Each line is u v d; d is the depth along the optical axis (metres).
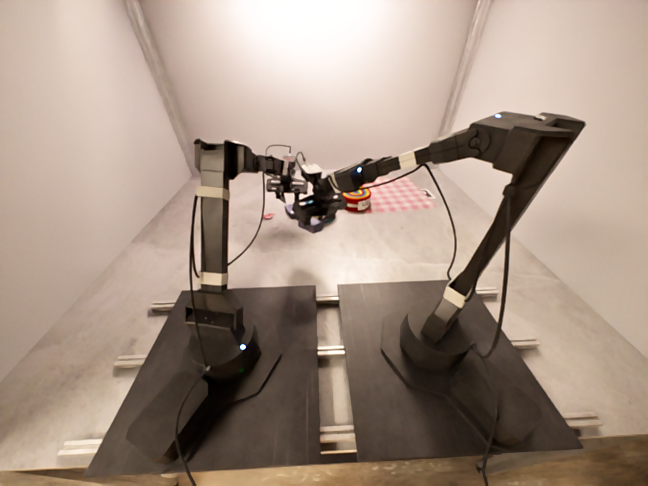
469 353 0.496
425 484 0.997
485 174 0.982
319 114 1.175
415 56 1.040
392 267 0.745
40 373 0.512
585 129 0.616
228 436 0.402
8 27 0.534
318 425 0.412
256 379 0.463
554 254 0.709
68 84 0.662
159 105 1.056
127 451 0.389
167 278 0.723
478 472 1.022
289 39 0.986
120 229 0.820
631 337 0.541
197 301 0.411
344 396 0.470
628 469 1.023
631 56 0.523
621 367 0.504
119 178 0.824
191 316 0.423
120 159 0.831
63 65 0.651
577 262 0.647
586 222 0.622
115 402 0.467
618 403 0.454
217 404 0.431
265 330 0.544
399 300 0.615
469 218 0.952
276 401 0.442
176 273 0.738
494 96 0.918
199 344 0.403
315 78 1.078
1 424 0.442
